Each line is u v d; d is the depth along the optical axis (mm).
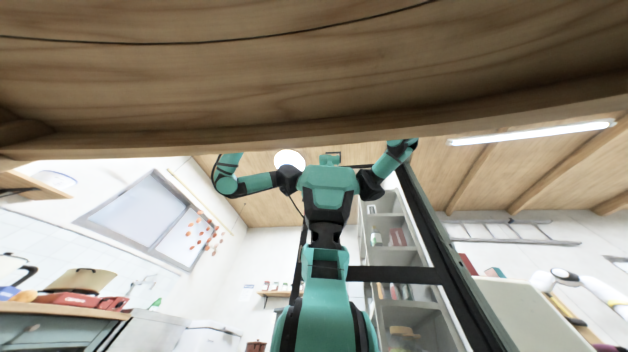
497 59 242
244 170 2503
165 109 307
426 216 1296
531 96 246
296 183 861
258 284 2776
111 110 317
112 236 1645
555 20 224
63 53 271
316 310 348
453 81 257
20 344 1032
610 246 2721
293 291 1020
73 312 1123
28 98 318
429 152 2454
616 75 245
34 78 297
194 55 252
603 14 225
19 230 1310
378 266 1060
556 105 221
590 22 227
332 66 248
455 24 220
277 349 314
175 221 2152
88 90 299
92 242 1545
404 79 256
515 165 2562
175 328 1678
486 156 2359
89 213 1538
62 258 1433
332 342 309
